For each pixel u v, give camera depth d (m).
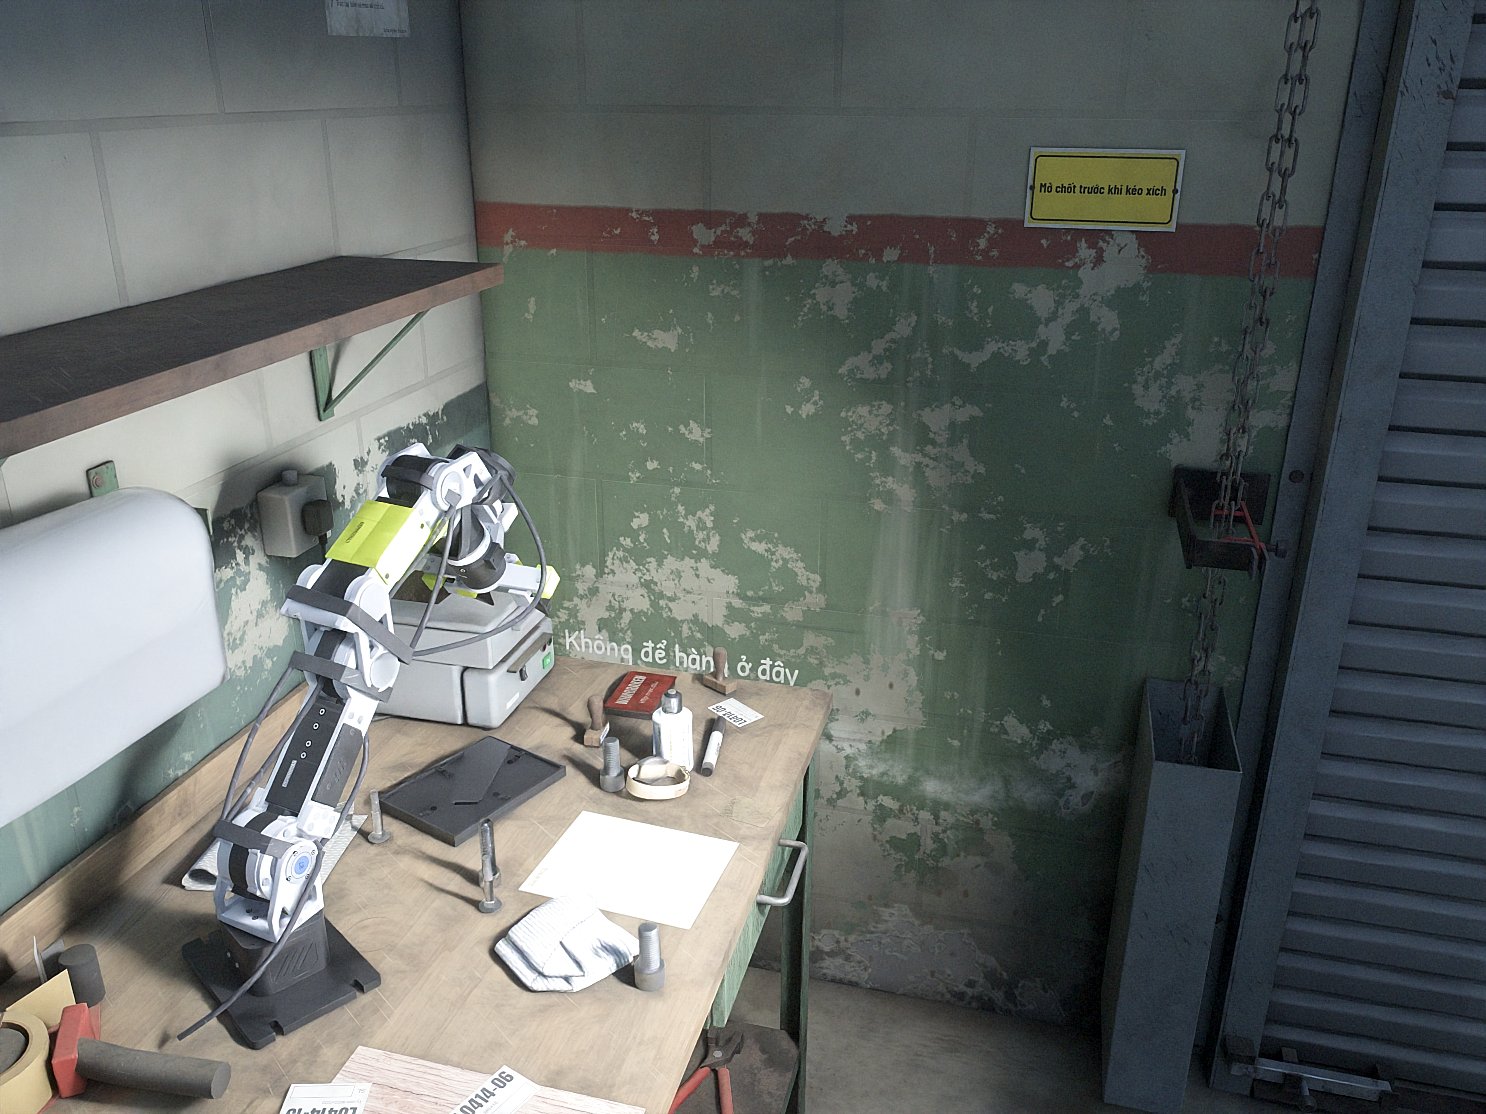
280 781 1.172
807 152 1.807
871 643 2.068
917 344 1.866
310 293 1.346
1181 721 1.881
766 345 1.929
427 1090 1.051
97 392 0.926
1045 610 1.966
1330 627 1.771
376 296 1.329
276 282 1.416
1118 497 1.869
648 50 1.814
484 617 1.588
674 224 1.898
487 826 1.290
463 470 1.287
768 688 1.749
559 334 2.015
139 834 1.338
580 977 1.172
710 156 1.846
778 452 1.989
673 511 2.077
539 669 1.731
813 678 2.122
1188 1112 2.060
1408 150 1.532
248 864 1.116
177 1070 1.019
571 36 1.836
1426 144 1.524
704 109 1.823
